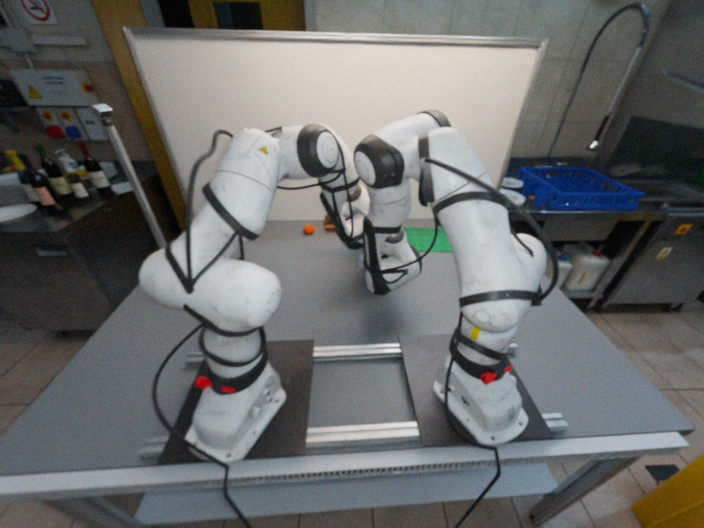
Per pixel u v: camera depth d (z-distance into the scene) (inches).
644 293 79.64
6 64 68.88
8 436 24.63
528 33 68.83
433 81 46.25
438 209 19.10
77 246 57.63
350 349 31.49
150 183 78.83
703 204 78.06
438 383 27.53
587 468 35.60
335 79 45.21
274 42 42.03
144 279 18.51
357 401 27.76
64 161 58.71
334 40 42.35
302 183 54.64
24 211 58.24
